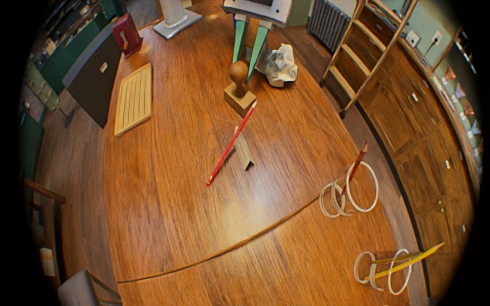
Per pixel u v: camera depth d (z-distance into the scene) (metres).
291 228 0.256
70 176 1.096
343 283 0.205
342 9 1.476
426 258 0.667
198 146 0.319
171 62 0.436
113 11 2.528
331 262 0.226
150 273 0.209
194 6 0.631
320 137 0.331
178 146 0.319
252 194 0.282
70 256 0.702
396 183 1.153
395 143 1.087
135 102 0.366
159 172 0.294
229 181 0.291
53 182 1.008
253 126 0.340
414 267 0.744
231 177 0.294
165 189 0.280
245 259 0.235
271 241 0.248
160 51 0.469
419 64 0.620
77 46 1.641
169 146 0.318
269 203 0.275
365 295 0.186
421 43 0.689
